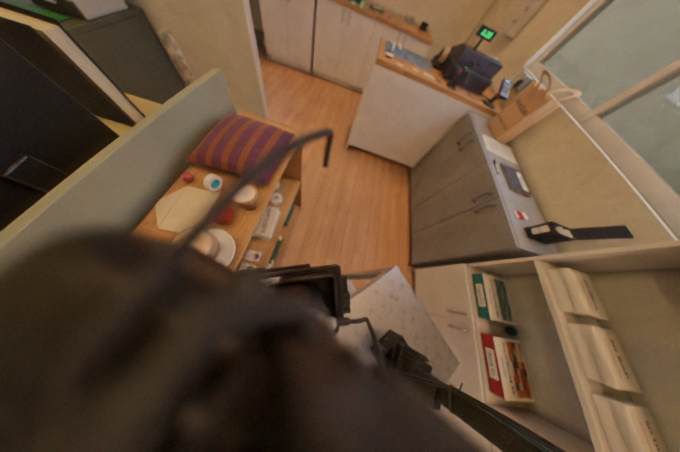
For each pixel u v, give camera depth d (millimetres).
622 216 615
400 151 1782
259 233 808
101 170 322
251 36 1100
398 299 523
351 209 1600
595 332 491
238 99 1552
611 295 586
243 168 471
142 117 660
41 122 331
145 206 432
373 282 531
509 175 928
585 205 723
